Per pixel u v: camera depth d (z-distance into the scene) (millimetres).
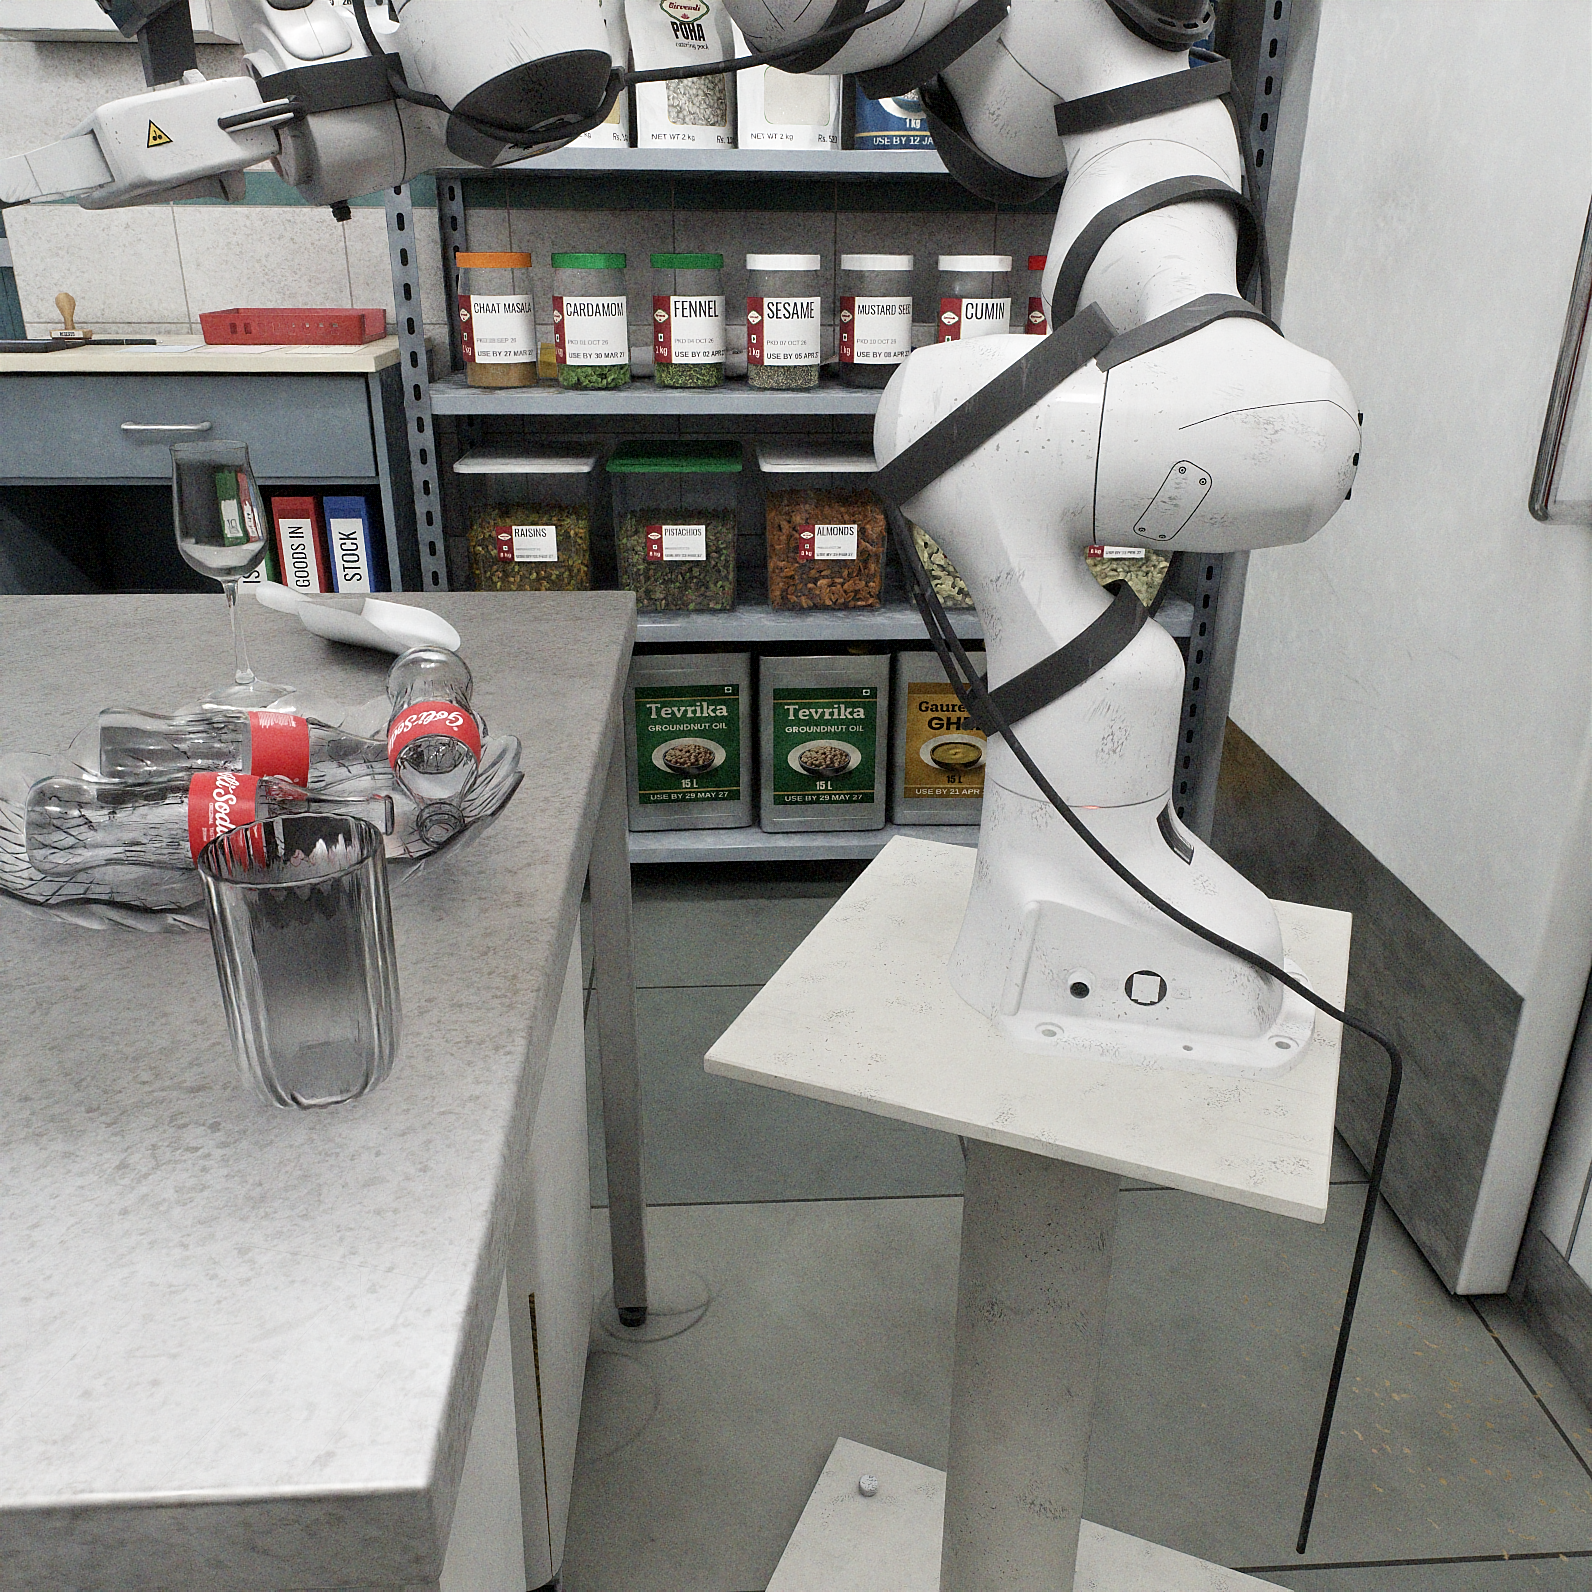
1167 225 755
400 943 650
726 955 2371
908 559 755
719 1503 1350
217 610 1212
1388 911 1733
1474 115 1510
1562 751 1369
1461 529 1550
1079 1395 949
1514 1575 1283
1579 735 1341
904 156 2081
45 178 633
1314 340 1926
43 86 2376
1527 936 1434
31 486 2382
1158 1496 1360
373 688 1009
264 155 633
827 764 2510
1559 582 1370
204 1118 521
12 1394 397
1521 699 1438
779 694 2452
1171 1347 1543
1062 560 733
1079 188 807
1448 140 1565
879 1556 1283
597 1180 1807
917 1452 1408
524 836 765
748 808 2567
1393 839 1720
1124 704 744
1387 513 1722
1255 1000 774
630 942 1376
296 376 2168
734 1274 1646
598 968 1383
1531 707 1421
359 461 2223
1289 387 675
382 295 2535
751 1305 1599
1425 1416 1455
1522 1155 1516
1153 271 740
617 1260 1525
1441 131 1580
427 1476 374
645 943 2409
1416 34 1633
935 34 832
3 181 627
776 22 783
